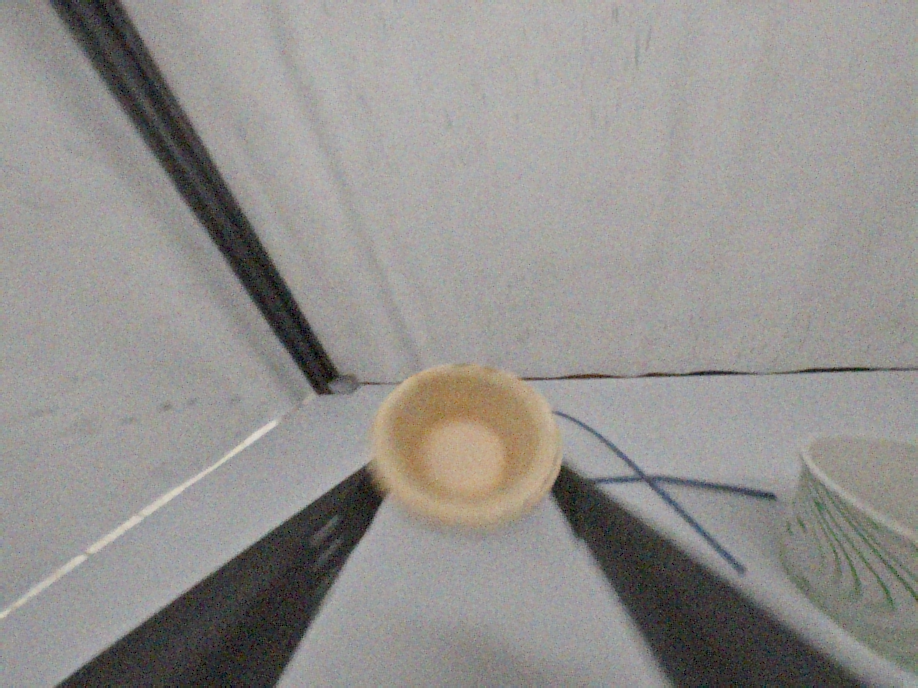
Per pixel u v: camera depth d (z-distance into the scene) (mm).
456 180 259
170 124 250
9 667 129
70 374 194
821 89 179
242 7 221
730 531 139
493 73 207
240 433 309
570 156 229
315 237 314
